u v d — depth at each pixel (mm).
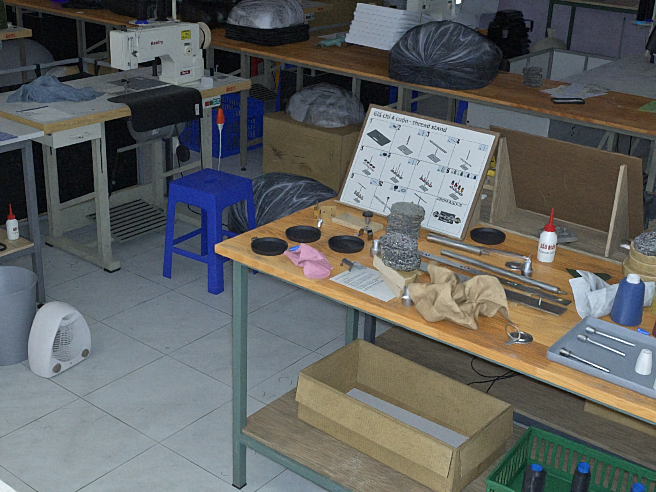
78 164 4480
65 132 3632
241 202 4247
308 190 4206
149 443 2897
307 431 2627
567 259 2405
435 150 2570
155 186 4717
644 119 4012
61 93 3840
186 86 4220
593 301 2056
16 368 3283
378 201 2639
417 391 2726
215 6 5696
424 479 2406
